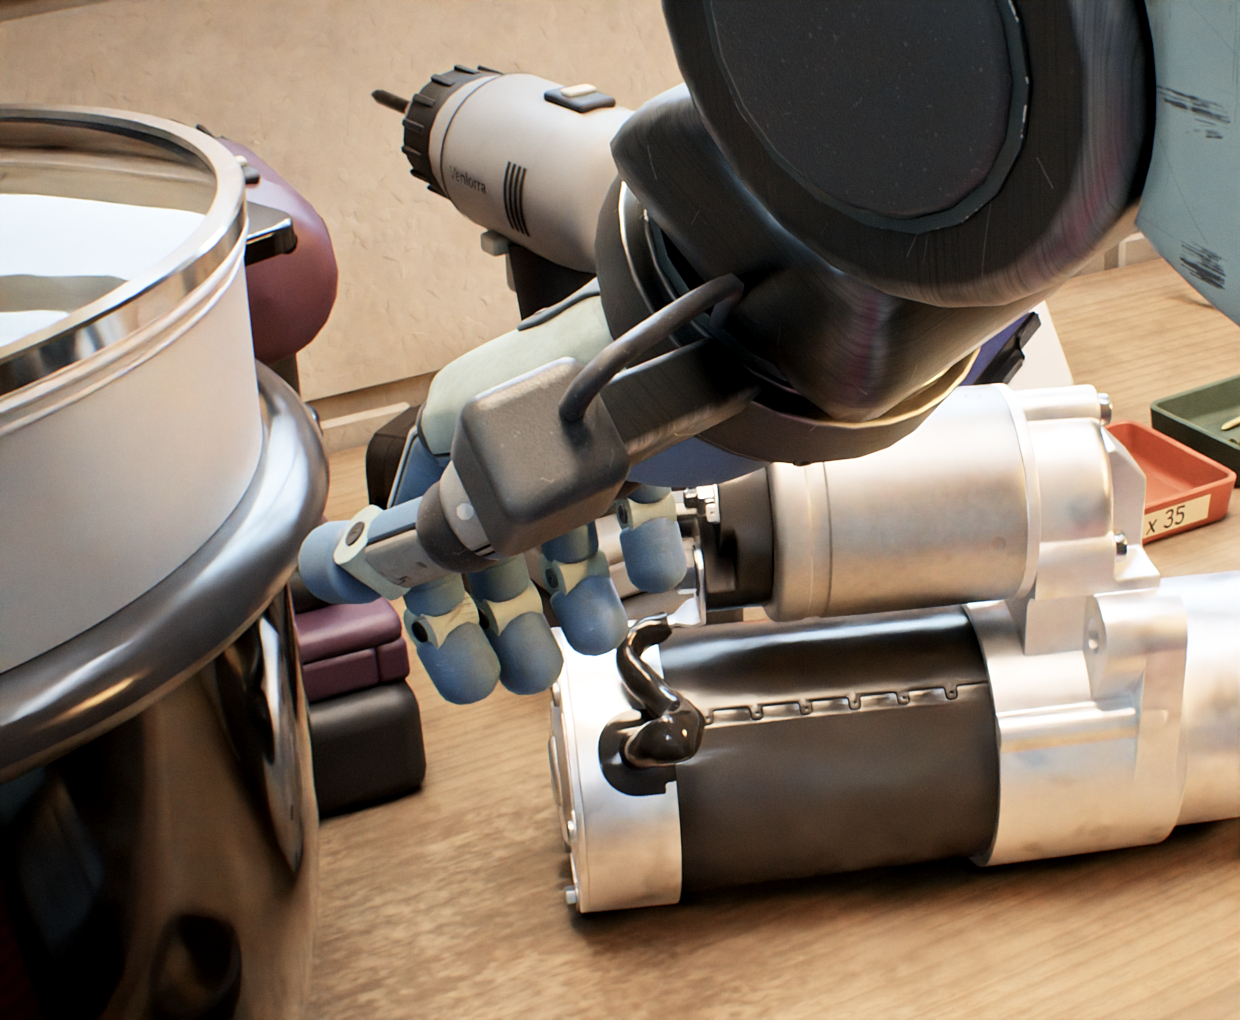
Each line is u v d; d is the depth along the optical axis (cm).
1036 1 22.6
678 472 35.3
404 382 101.7
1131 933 65.8
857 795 63.5
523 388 25.7
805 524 60.0
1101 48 22.4
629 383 28.8
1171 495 94.6
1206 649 65.9
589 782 61.4
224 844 45.3
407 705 71.1
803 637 65.2
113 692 39.3
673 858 62.6
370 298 98.5
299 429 49.7
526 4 97.2
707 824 62.7
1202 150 22.6
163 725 42.6
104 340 38.8
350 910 66.4
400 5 93.6
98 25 85.5
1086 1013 62.1
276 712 47.9
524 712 78.0
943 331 30.0
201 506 43.5
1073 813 65.1
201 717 44.0
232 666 45.2
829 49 24.6
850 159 25.4
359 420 100.6
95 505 39.7
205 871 44.7
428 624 43.4
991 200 24.6
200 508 43.4
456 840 70.2
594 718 61.9
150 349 40.6
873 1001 62.7
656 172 29.7
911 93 24.1
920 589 62.0
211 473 43.9
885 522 60.5
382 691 71.0
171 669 40.6
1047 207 24.0
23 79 84.4
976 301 25.9
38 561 38.6
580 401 25.2
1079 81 22.8
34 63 84.5
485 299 102.1
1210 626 66.4
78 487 39.2
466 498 37.4
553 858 69.4
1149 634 62.7
